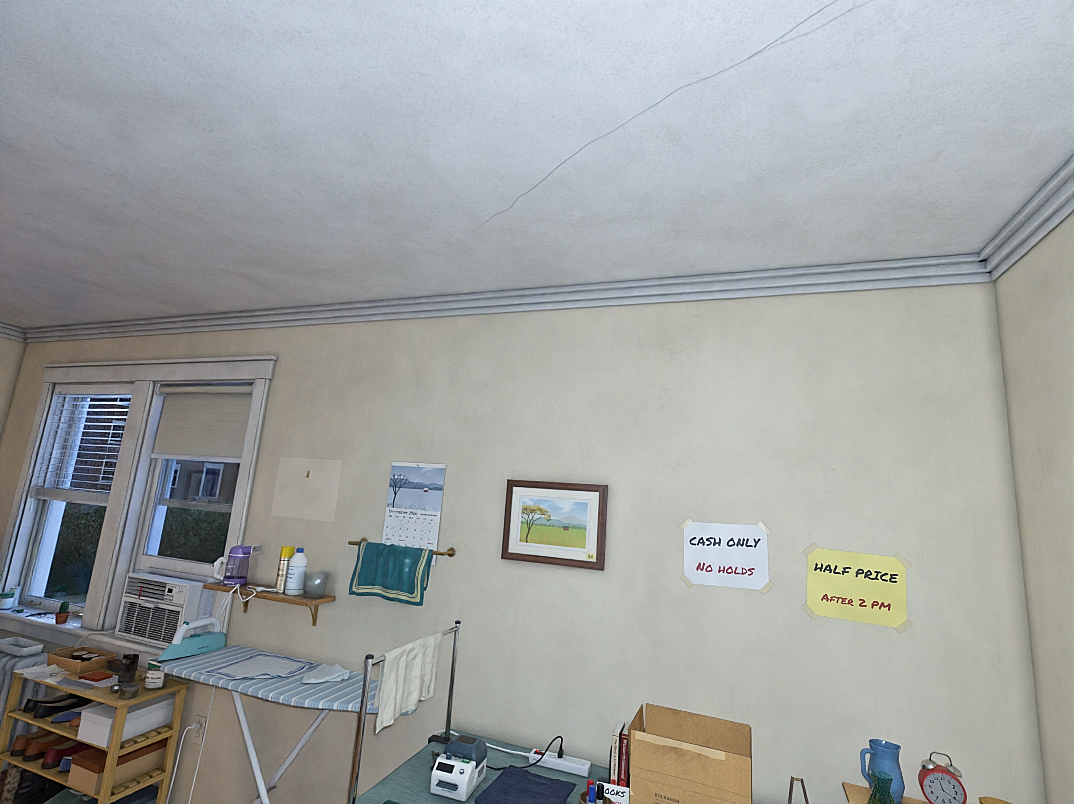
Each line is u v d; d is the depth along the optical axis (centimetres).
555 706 194.3
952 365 173.2
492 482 221.3
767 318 196.4
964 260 173.7
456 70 114.3
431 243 193.8
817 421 183.6
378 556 221.6
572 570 202.3
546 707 195.4
